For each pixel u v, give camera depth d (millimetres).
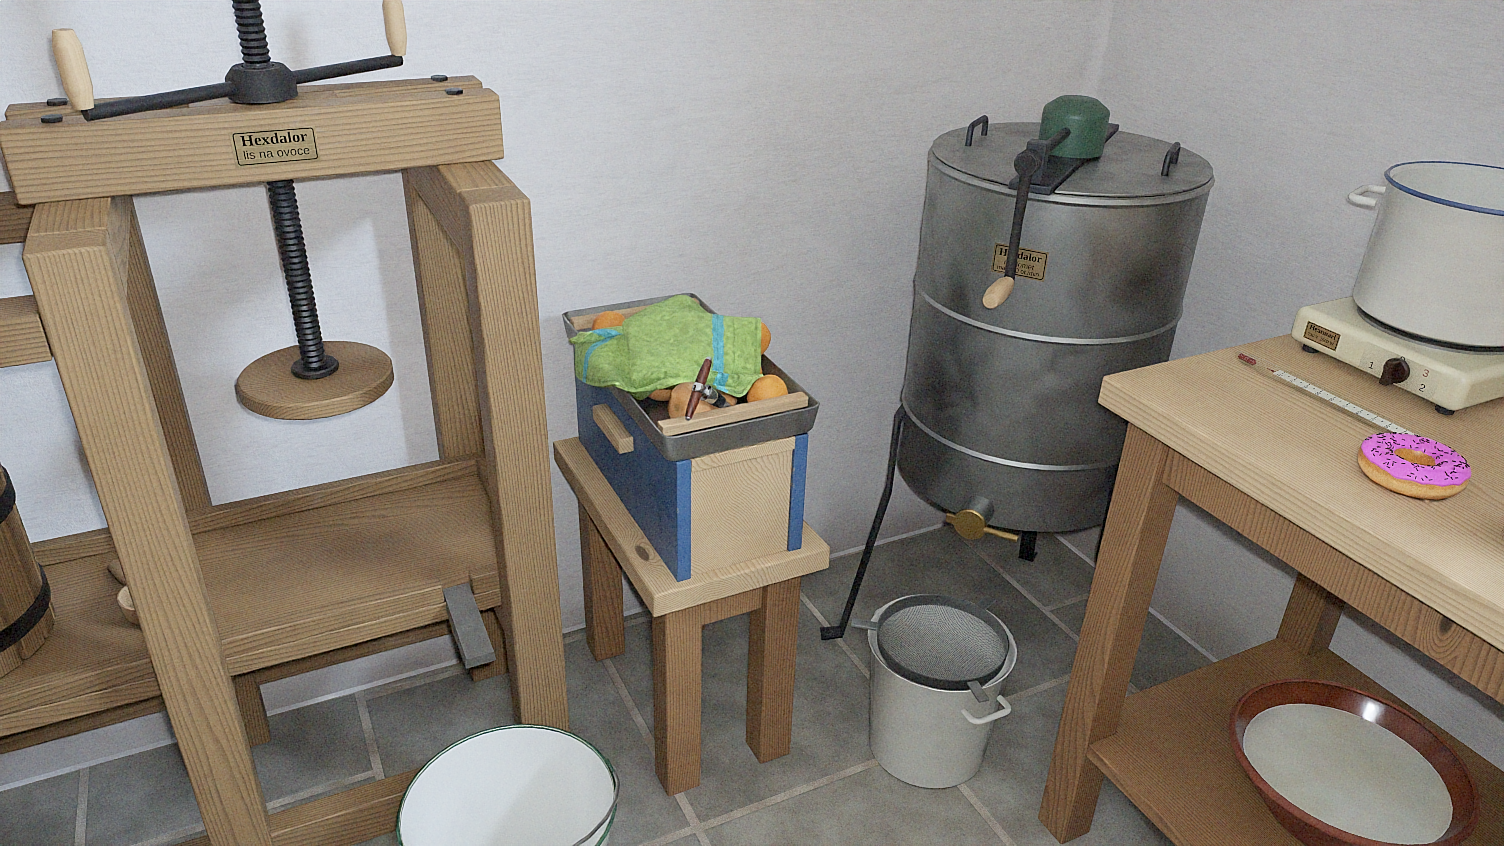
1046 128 1615
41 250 1004
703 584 1526
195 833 1662
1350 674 1729
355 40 1462
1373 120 1584
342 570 1511
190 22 1368
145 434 1116
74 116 1133
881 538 2389
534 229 1699
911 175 1978
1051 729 1906
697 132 1749
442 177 1266
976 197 1548
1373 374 1340
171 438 1525
